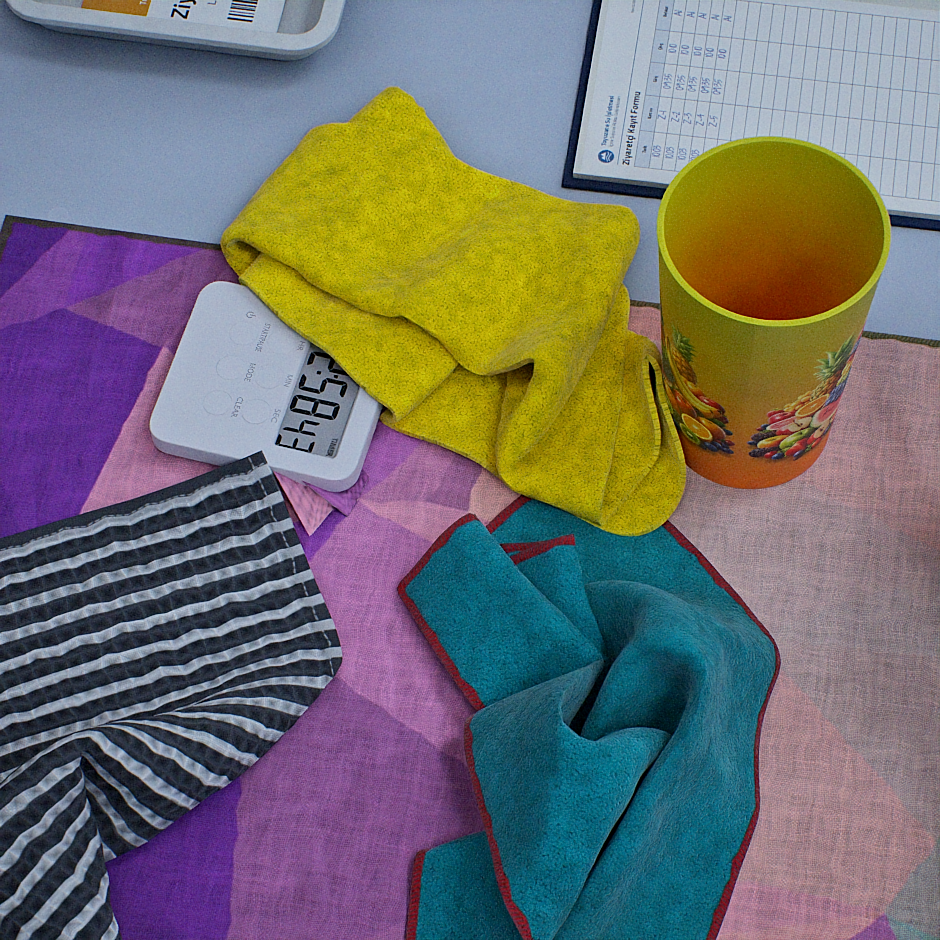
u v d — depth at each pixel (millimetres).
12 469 1029
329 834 952
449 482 1023
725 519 1013
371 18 1138
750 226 984
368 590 1000
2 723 972
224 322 1043
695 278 997
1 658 985
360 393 1026
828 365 944
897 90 1107
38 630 991
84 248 1080
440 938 929
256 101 1117
